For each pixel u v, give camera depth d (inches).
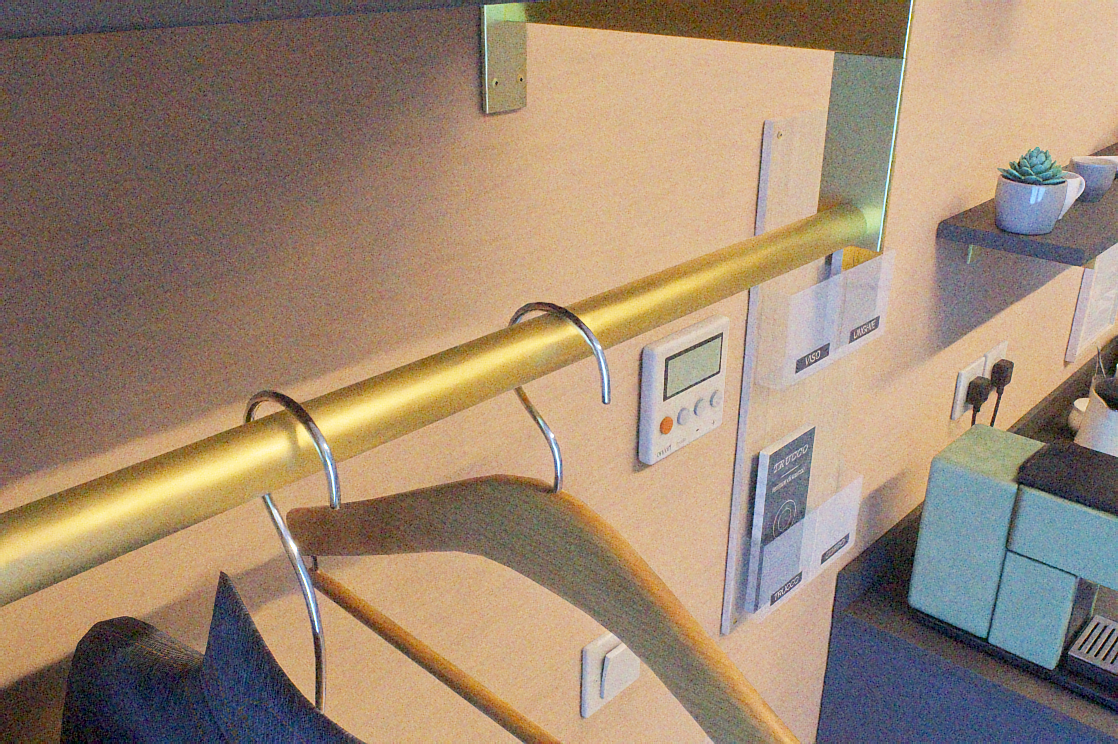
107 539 10.91
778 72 38.66
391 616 31.28
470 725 35.82
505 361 14.87
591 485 37.17
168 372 23.48
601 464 37.27
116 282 21.98
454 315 29.69
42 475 21.96
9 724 23.01
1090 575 48.84
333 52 24.32
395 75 25.82
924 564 54.87
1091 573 48.78
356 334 27.21
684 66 34.35
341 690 30.57
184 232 22.81
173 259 22.79
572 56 30.29
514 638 36.30
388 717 32.48
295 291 25.41
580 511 16.80
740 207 39.33
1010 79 55.68
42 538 10.48
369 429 13.23
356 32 24.63
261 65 23.05
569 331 15.82
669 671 16.10
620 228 34.24
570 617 38.57
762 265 19.42
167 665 17.81
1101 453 52.06
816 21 21.61
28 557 10.35
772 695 55.17
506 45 27.95
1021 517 50.35
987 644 53.73
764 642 52.43
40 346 21.17
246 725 15.50
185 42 21.63
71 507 10.78
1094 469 50.54
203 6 9.52
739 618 48.35
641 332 17.24
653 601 16.01
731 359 42.03
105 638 19.78
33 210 20.32
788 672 55.93
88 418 22.37
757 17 22.51
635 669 42.61
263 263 24.52
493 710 20.28
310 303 25.84
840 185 22.33
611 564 16.39
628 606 16.34
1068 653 51.64
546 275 32.16
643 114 33.47
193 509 11.61
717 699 15.52
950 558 53.69
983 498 51.43
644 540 40.96
